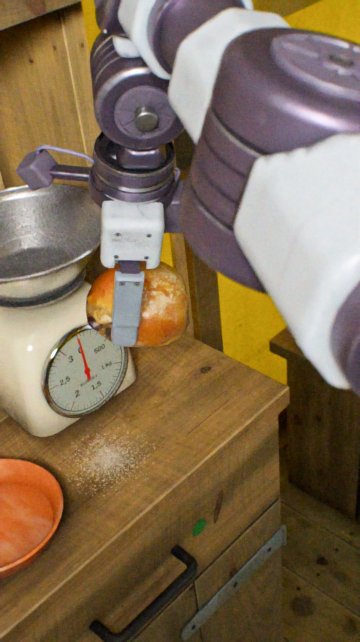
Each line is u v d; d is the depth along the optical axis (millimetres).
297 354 1607
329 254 268
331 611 1652
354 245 264
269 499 1011
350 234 267
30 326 831
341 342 273
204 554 938
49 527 782
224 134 325
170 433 877
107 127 554
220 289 1642
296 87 304
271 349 1658
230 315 1708
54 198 889
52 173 643
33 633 746
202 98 372
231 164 325
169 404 914
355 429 1649
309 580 1715
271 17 394
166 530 852
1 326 844
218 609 1026
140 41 463
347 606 1658
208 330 1509
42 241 894
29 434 896
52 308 853
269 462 971
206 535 924
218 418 888
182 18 429
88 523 789
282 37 335
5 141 1000
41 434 876
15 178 1031
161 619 923
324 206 280
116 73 527
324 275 268
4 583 743
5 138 997
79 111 862
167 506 821
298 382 1701
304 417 1751
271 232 301
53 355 829
